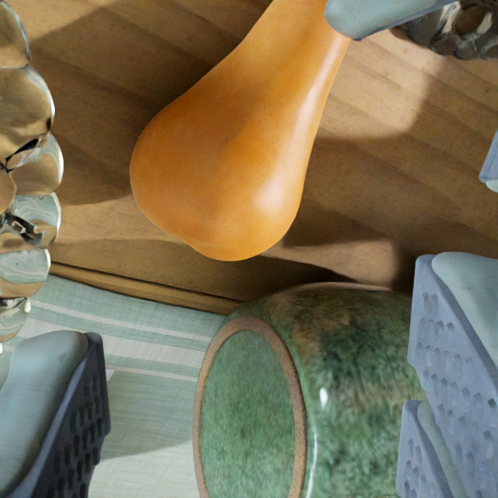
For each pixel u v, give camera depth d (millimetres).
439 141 384
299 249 395
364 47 331
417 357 113
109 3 277
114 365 395
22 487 87
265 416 332
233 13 298
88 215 332
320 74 283
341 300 340
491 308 96
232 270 386
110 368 395
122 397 413
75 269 348
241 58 282
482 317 94
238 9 298
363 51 332
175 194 272
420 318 113
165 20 289
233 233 277
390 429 303
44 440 95
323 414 299
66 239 335
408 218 411
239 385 356
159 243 357
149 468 464
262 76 277
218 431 370
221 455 365
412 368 319
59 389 104
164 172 273
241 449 348
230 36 304
